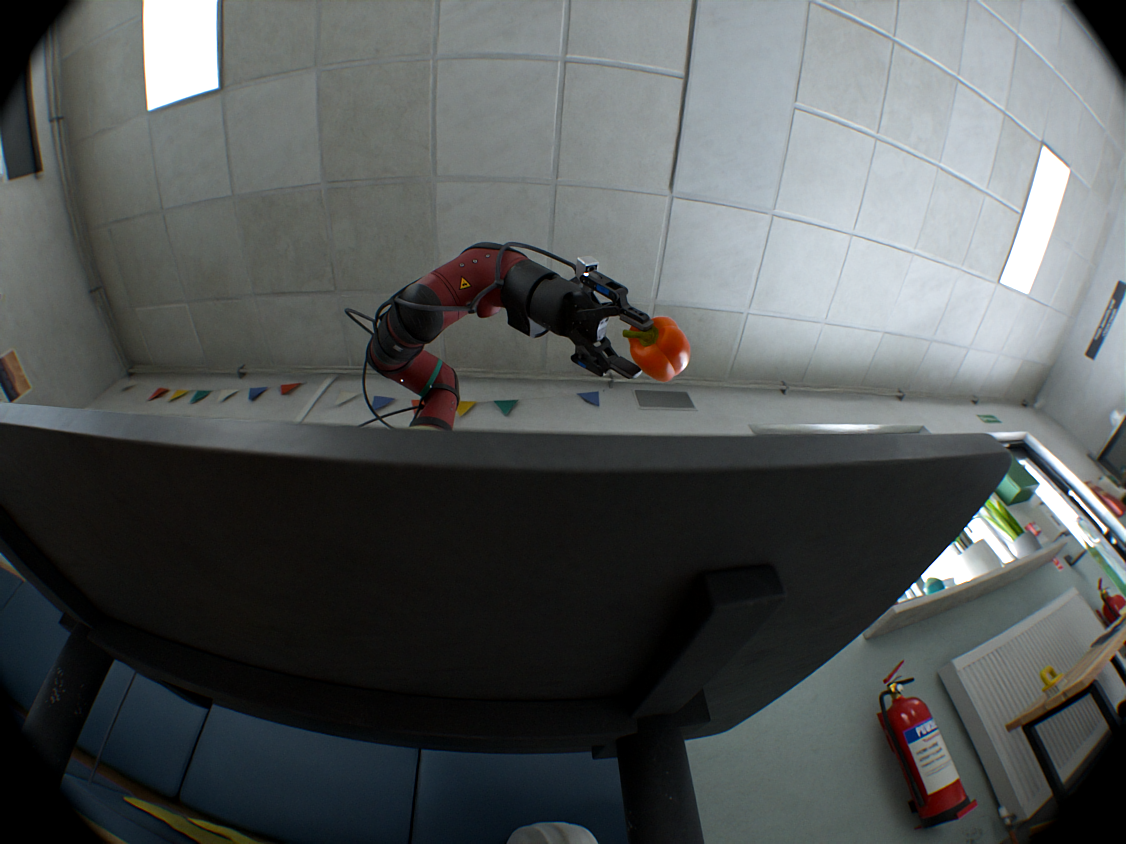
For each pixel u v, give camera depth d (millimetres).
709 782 763
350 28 1281
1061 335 2468
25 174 899
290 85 1381
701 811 699
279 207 1717
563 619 234
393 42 1356
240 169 1562
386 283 2030
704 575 210
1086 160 1471
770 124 1646
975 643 988
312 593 211
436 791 673
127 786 430
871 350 2461
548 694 328
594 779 737
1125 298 1749
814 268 2114
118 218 1518
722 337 2351
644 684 292
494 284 550
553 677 299
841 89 1524
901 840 522
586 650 266
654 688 270
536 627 239
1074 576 1131
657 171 1803
